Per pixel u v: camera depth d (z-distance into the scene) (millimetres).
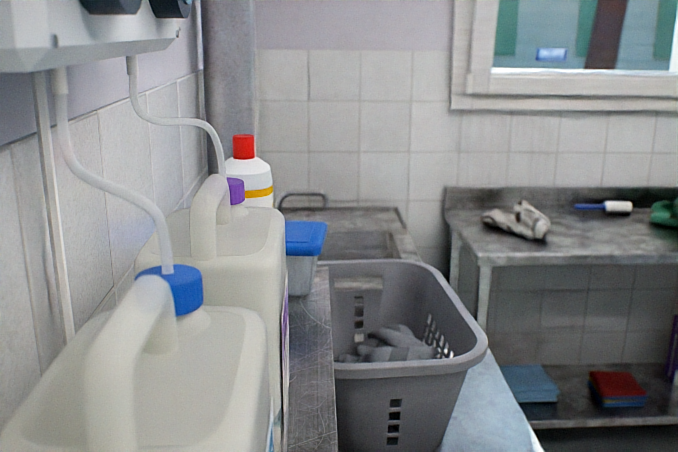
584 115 2599
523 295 2812
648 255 2153
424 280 1462
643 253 2153
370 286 1858
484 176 2654
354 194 2653
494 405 1327
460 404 1331
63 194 568
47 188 499
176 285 394
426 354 1258
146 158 851
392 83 2533
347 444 1133
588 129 2616
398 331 1344
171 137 1000
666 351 2922
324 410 753
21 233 487
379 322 1513
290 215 2542
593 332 2878
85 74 644
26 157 493
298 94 2530
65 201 572
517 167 2649
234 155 886
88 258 630
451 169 2640
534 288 2805
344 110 2555
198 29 1275
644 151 2651
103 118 677
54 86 396
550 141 2624
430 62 2516
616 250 2176
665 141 2643
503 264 2141
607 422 2416
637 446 2579
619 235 2336
